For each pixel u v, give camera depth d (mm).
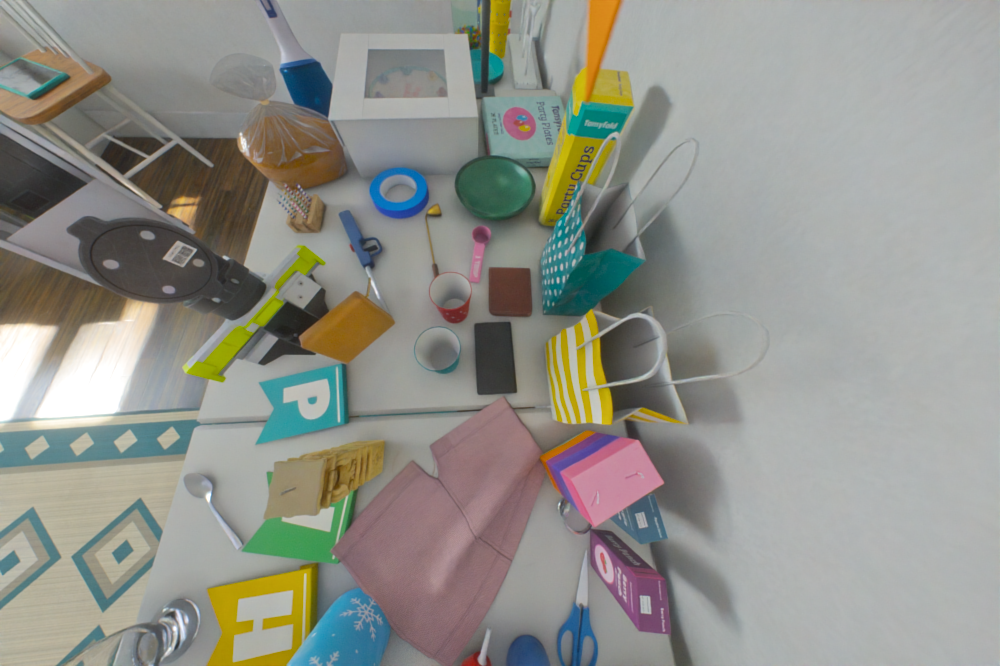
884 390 174
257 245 523
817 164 204
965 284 144
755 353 254
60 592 880
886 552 176
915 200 159
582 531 382
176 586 345
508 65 892
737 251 267
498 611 352
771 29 231
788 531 231
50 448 1017
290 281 307
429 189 591
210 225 1392
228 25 1163
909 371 164
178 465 1017
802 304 216
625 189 362
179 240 188
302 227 521
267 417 422
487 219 527
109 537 934
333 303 489
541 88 859
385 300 495
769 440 244
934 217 153
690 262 326
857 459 188
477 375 443
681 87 330
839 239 193
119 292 173
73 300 1221
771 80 233
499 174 582
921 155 157
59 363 1126
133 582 897
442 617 345
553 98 656
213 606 338
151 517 959
